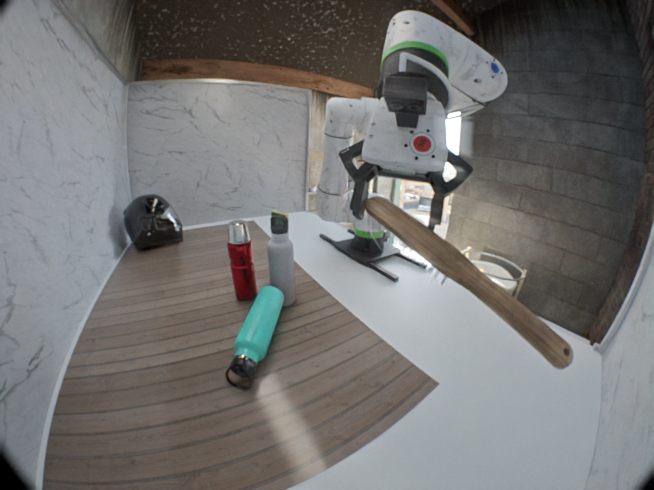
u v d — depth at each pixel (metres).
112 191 0.774
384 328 0.557
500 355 0.421
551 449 0.159
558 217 1.199
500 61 1.281
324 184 0.838
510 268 1.594
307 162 1.652
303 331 0.536
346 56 1.906
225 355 0.427
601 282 0.899
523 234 1.472
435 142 0.222
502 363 0.395
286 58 1.795
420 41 0.218
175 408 0.271
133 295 0.558
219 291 0.668
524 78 1.167
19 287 0.156
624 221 0.731
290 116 1.482
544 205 1.289
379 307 0.647
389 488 0.185
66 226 0.380
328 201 0.872
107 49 0.552
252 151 1.412
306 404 0.338
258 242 1.100
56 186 0.327
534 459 0.158
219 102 1.181
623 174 0.695
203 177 1.276
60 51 0.194
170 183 1.160
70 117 0.352
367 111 0.641
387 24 1.480
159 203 0.893
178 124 1.081
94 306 0.450
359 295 0.707
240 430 0.267
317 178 2.686
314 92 2.313
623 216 0.735
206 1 0.910
